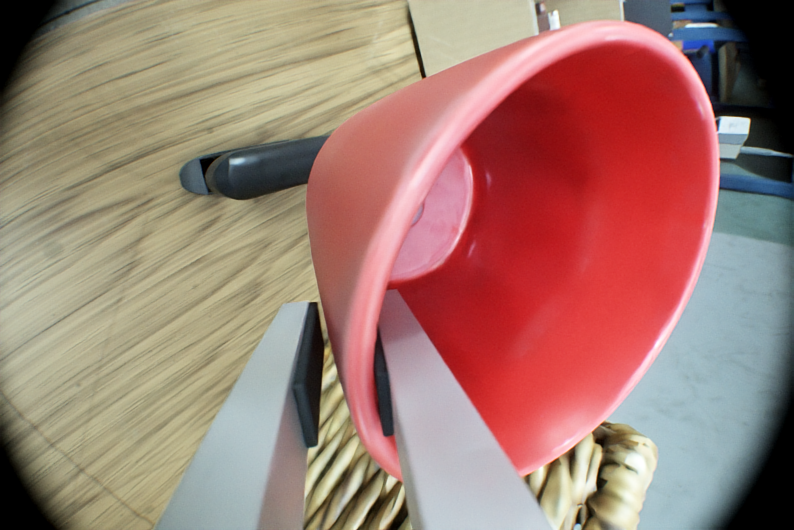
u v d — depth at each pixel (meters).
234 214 0.265
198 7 0.218
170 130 0.225
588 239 0.124
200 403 0.275
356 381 0.057
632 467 0.160
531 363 0.122
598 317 0.119
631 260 0.113
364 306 0.052
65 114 0.185
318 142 0.225
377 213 0.051
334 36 0.285
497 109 0.117
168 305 0.247
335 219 0.071
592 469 0.170
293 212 0.295
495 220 0.156
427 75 0.335
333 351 0.068
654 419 0.564
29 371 0.195
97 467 0.230
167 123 0.223
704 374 0.594
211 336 0.271
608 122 0.094
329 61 0.287
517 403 0.112
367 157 0.066
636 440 0.171
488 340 0.134
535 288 0.137
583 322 0.121
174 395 0.260
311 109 0.287
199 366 0.269
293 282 0.308
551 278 0.134
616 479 0.161
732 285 0.733
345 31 0.290
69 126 0.188
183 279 0.250
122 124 0.207
